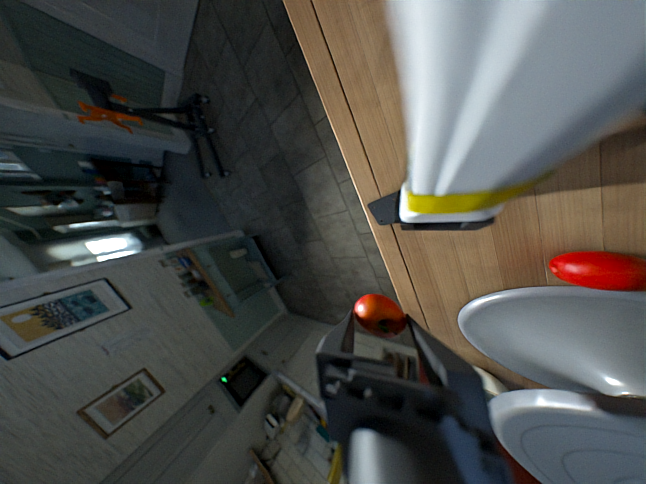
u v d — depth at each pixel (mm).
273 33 1012
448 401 82
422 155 54
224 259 2133
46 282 1139
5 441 928
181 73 1615
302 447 1299
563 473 149
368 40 212
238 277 2222
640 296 174
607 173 159
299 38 254
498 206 97
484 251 241
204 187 2477
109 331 1296
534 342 229
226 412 1346
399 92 217
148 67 1498
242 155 1673
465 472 73
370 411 89
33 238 4353
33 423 997
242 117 1450
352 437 89
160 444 1250
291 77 1067
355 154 282
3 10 1001
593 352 191
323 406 1179
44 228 4513
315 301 2127
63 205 3573
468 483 73
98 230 5248
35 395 1021
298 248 1832
